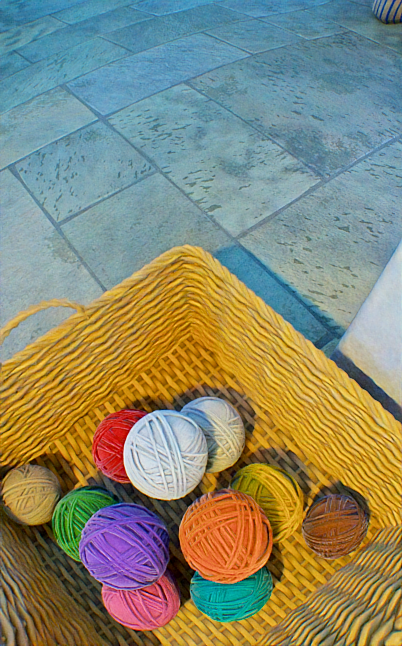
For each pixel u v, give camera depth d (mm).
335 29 1144
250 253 679
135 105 910
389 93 921
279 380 464
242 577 336
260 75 957
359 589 341
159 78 967
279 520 397
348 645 283
